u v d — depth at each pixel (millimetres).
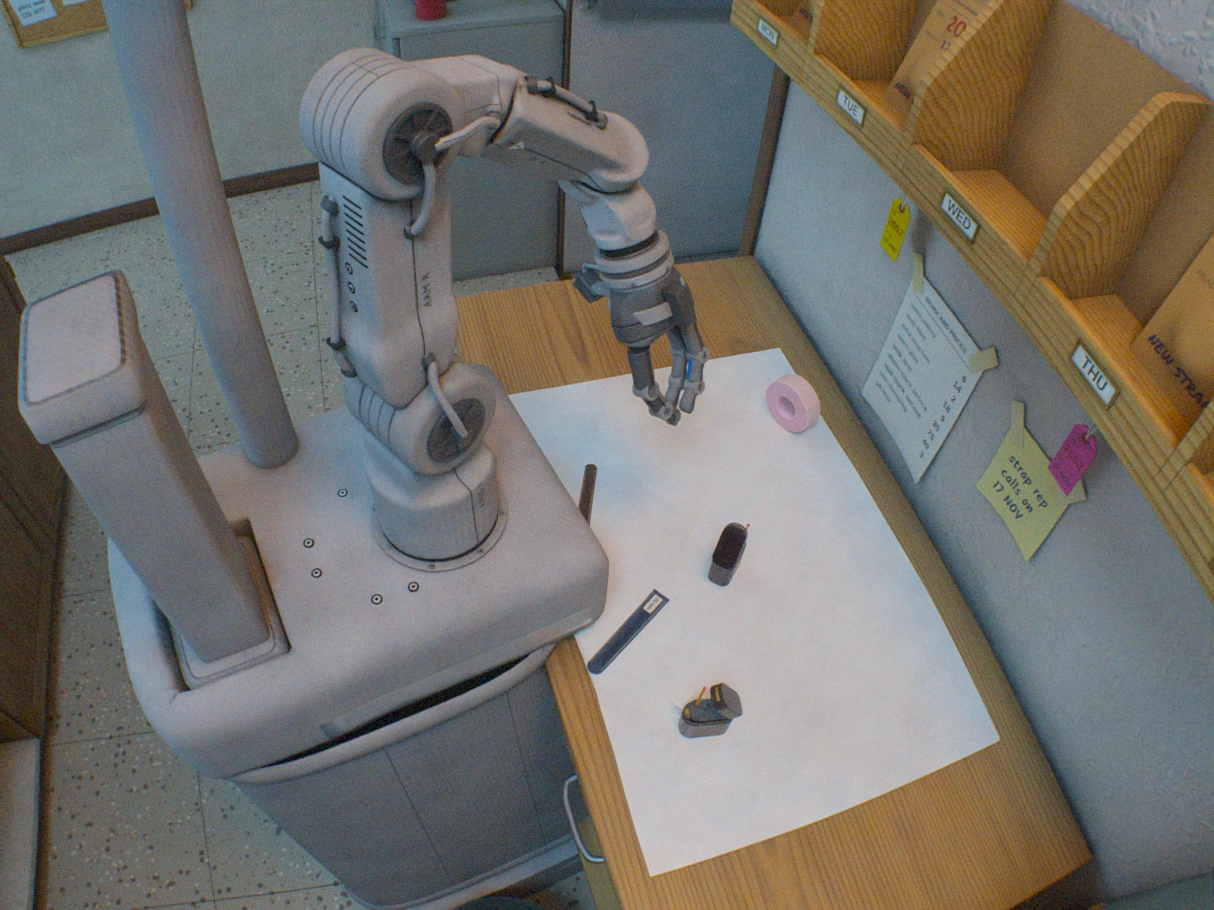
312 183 2881
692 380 718
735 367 1082
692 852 683
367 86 392
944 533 912
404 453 568
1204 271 472
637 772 732
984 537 837
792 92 1035
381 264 463
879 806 716
